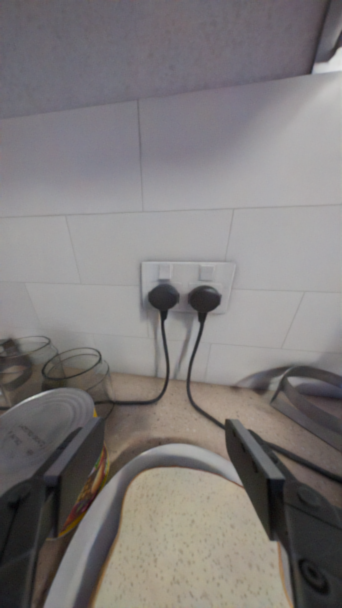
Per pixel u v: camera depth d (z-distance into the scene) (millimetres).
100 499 128
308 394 249
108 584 85
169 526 105
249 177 149
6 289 251
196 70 131
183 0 118
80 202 181
